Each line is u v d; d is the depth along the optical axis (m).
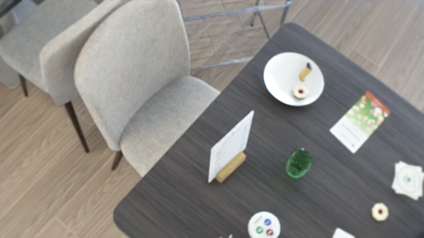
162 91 1.756
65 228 1.985
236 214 1.261
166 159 1.331
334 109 1.409
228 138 1.147
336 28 2.493
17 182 2.075
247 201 1.277
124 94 1.592
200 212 1.263
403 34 2.493
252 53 2.404
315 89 1.426
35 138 2.175
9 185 2.067
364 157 1.338
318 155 1.340
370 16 2.543
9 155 2.134
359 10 2.560
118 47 1.471
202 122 1.384
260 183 1.301
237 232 1.238
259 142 1.357
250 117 1.169
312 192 1.289
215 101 1.416
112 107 1.557
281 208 1.268
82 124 2.211
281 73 1.458
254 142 1.357
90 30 1.438
